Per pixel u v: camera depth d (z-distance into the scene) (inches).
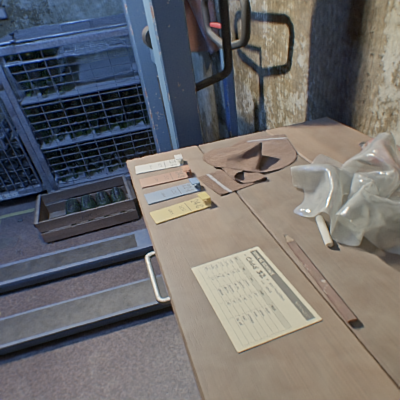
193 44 64.68
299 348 14.67
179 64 34.72
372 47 28.67
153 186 28.13
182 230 22.65
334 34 32.49
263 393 13.28
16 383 50.44
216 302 17.23
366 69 30.06
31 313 57.04
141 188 28.09
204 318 16.56
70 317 55.32
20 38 74.76
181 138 39.40
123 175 88.63
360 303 16.22
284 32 40.57
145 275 66.16
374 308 15.90
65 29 81.16
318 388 13.19
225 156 29.23
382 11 26.62
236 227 22.23
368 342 14.53
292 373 13.80
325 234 20.05
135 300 56.68
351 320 15.27
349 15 29.97
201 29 59.25
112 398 46.84
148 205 25.76
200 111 89.30
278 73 44.78
